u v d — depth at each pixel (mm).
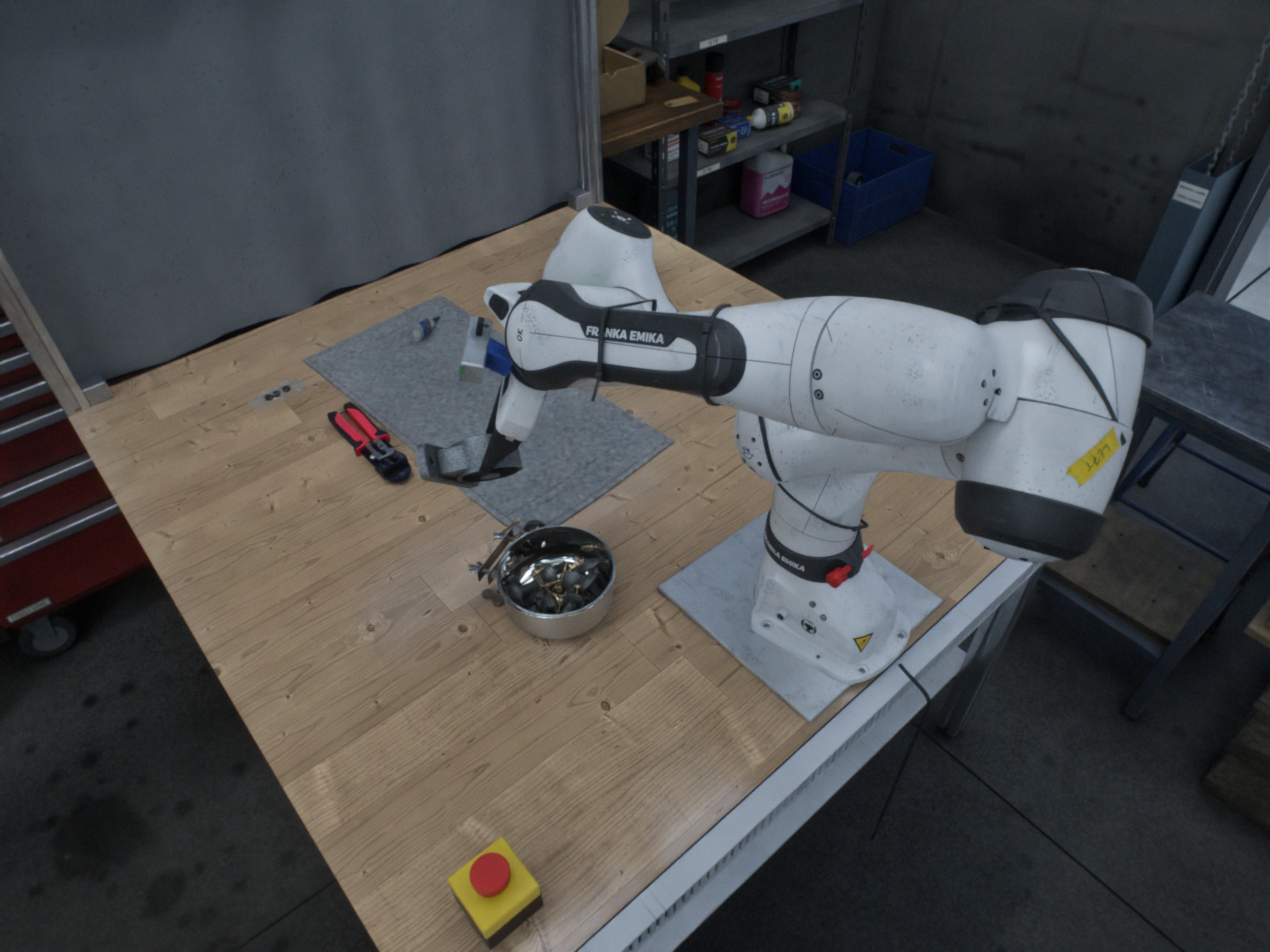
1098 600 1896
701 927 1626
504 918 841
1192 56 2714
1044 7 2997
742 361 649
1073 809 1784
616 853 932
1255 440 1429
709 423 1456
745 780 992
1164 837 1738
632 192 3126
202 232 1536
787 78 3187
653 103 2278
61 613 2182
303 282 1701
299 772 1004
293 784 993
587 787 987
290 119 1537
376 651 1126
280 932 1625
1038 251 3434
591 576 1154
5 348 1617
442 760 1013
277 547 1261
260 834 1763
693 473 1367
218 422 1471
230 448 1422
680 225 2554
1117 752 1876
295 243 1651
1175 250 2740
